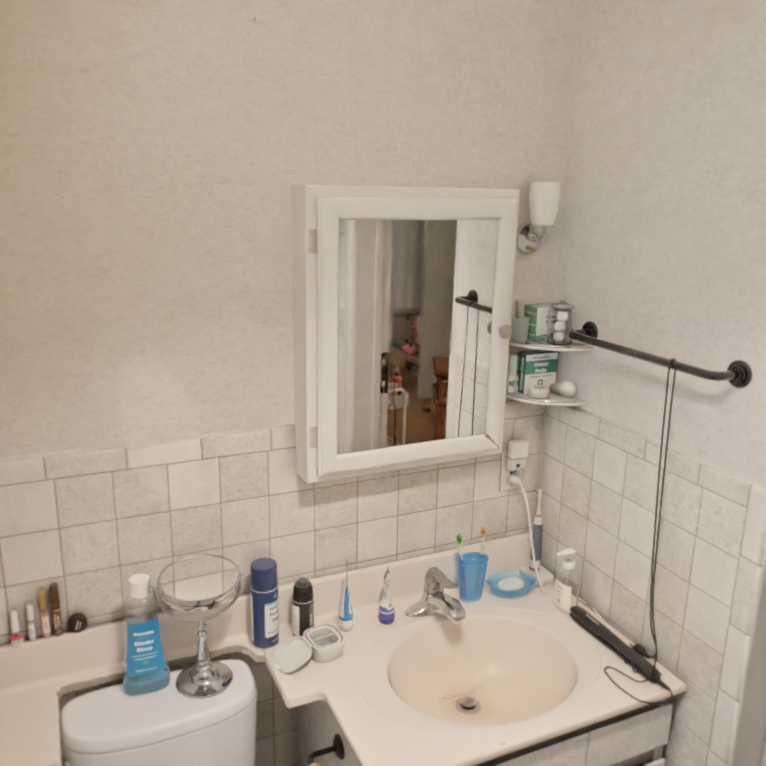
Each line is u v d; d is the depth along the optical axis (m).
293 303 1.631
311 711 1.778
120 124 1.404
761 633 1.462
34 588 1.542
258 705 1.844
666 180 1.551
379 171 1.643
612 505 1.785
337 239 1.521
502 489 1.995
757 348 1.387
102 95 1.380
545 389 1.857
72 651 1.587
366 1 1.540
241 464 1.668
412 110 1.641
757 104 1.341
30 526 1.508
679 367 1.465
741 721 1.508
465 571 1.990
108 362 1.501
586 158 1.771
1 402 1.436
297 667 1.612
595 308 1.789
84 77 1.360
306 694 1.555
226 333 1.588
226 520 1.685
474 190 1.651
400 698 1.680
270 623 1.687
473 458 1.936
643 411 1.673
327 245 1.514
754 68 1.340
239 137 1.501
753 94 1.347
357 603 1.868
